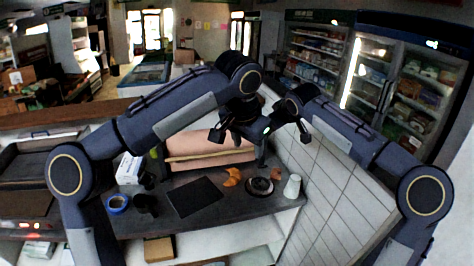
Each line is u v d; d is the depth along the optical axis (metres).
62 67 3.446
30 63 2.540
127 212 0.762
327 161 0.774
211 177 1.013
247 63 0.298
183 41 6.680
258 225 1.207
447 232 0.365
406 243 0.214
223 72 0.311
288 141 1.073
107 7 5.922
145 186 0.888
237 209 0.848
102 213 0.273
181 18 6.378
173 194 0.877
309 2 3.858
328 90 2.989
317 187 0.849
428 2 1.600
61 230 0.604
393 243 0.227
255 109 0.384
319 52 3.328
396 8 2.064
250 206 0.867
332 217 0.753
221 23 6.908
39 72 2.601
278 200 0.905
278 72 5.182
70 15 7.179
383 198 0.513
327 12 2.502
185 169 0.998
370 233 0.556
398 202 0.244
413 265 0.207
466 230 0.311
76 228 0.212
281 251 1.222
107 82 5.239
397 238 0.226
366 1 2.512
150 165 1.048
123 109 1.037
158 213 0.785
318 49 3.118
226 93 0.304
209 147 1.000
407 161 0.253
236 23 6.344
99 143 0.238
